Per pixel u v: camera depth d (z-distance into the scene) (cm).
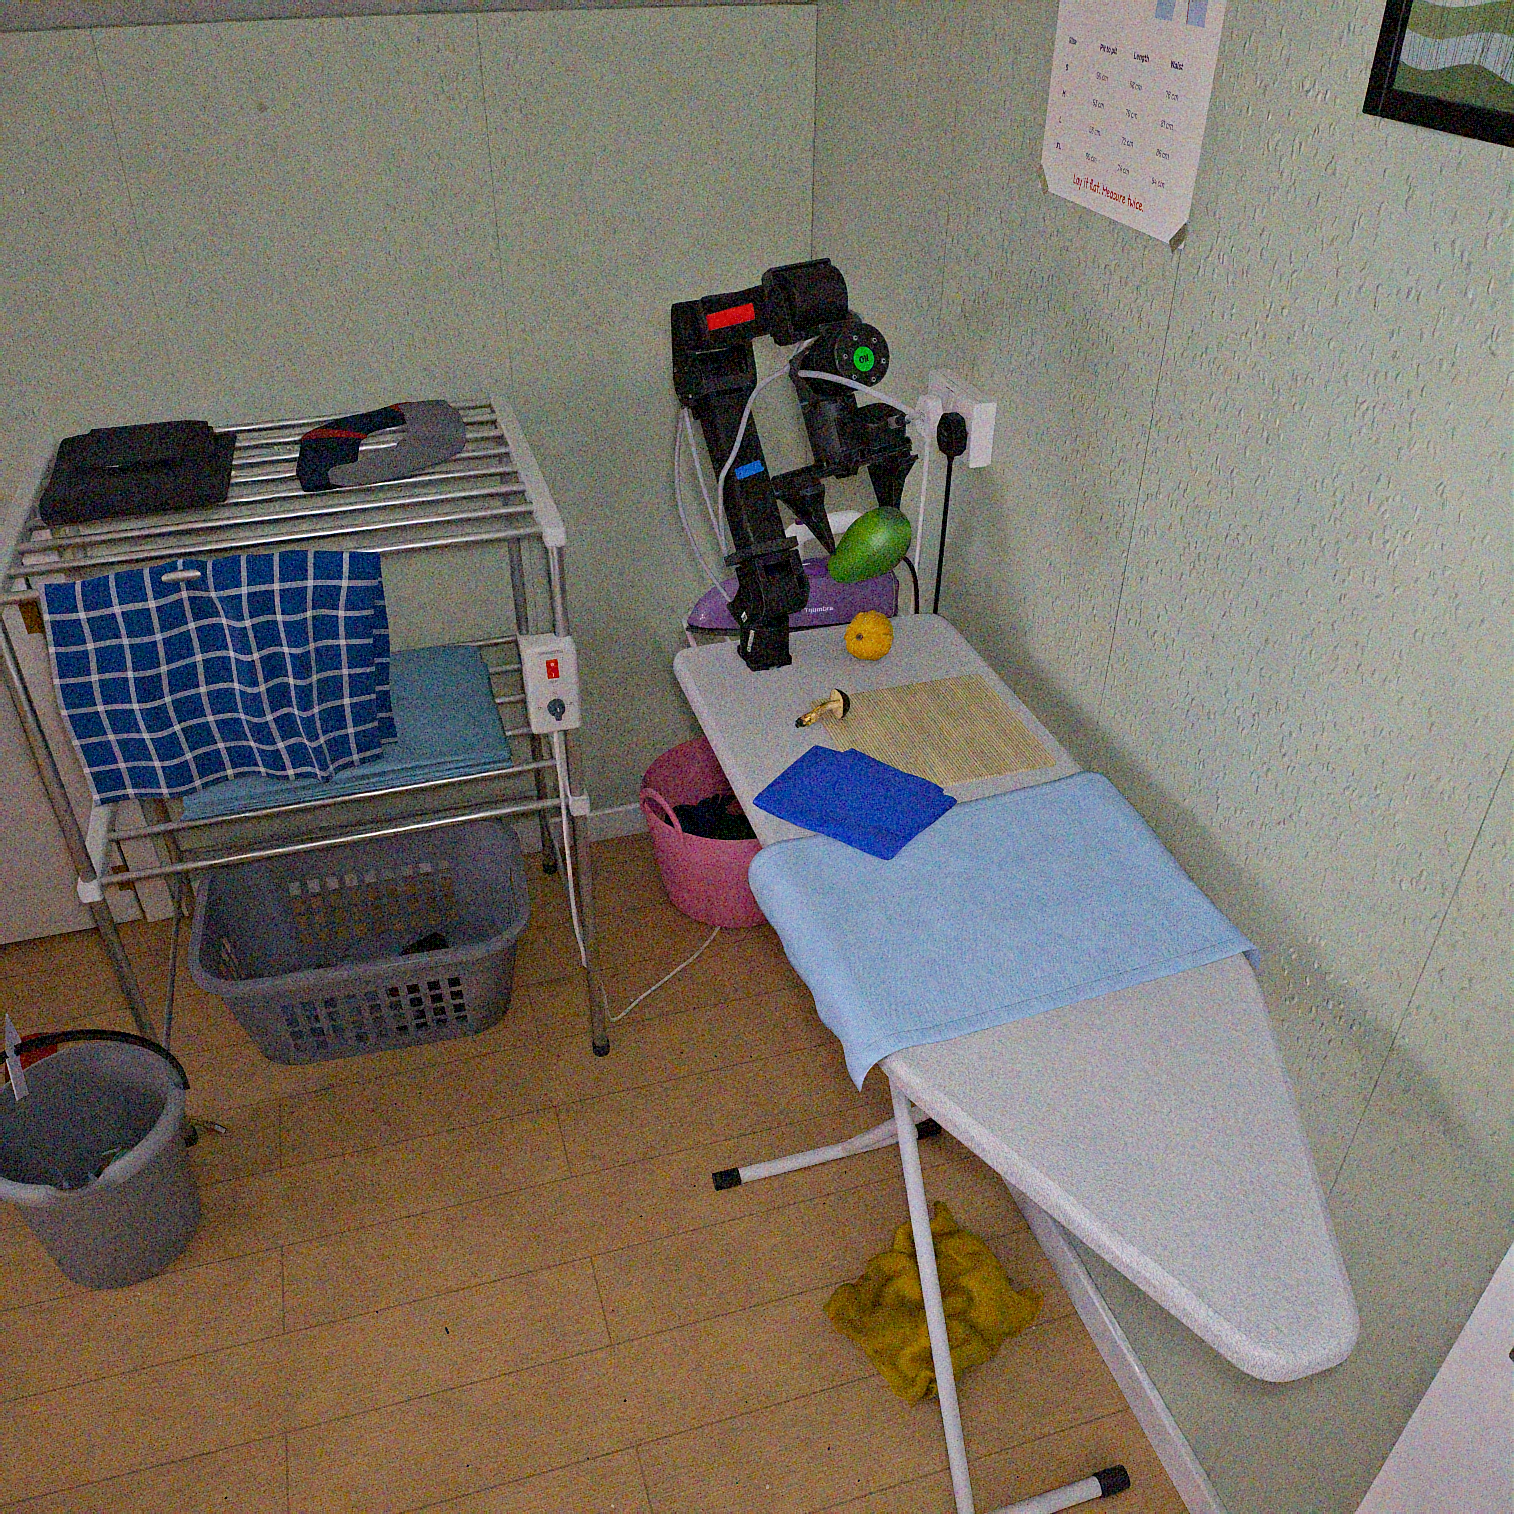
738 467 151.9
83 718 162.0
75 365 195.1
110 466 173.9
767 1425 170.4
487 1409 171.9
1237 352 117.9
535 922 252.9
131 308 193.1
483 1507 161.2
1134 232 129.9
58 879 240.8
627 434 228.1
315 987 208.7
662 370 223.6
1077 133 136.2
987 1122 102.5
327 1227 195.2
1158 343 129.4
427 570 230.9
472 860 242.2
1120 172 130.1
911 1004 112.9
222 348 200.2
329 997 211.3
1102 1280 177.7
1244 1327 87.7
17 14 171.7
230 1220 196.0
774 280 129.6
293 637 163.5
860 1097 217.0
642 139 201.9
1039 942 119.6
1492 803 97.9
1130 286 132.3
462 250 203.0
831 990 114.6
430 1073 220.8
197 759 169.9
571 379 219.7
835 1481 164.2
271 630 163.2
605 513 235.2
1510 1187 102.2
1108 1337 175.1
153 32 174.9
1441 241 93.3
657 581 246.0
